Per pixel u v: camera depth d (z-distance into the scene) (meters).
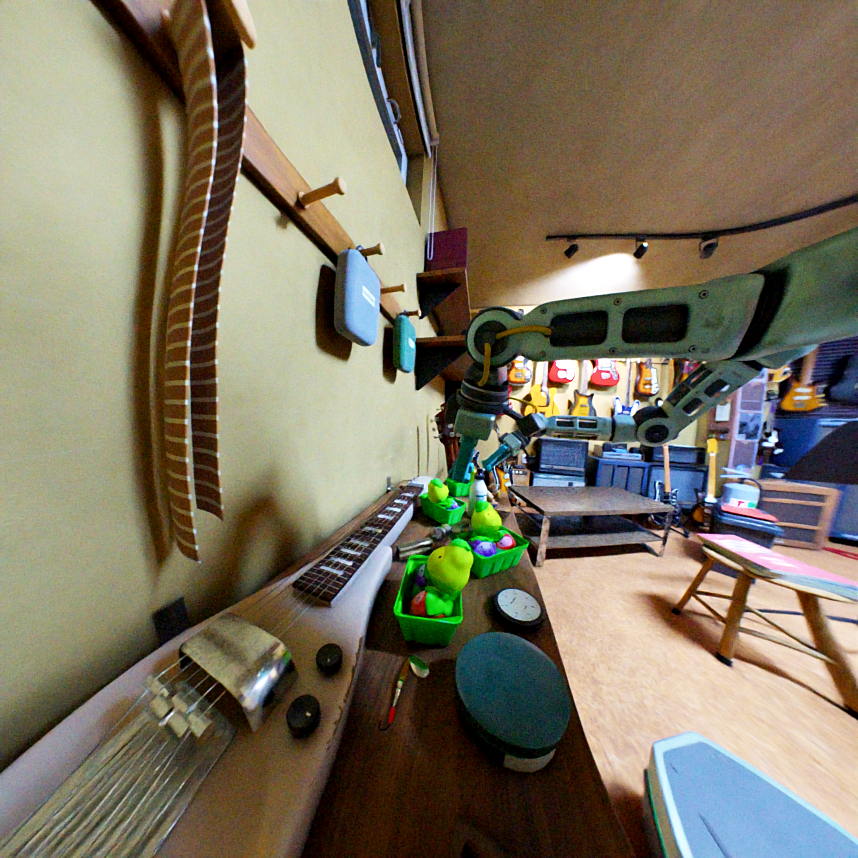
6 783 0.097
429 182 1.004
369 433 0.624
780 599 0.993
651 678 0.665
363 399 0.579
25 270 0.109
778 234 1.191
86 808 0.088
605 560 1.500
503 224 1.499
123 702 0.114
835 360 1.736
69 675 0.129
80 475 0.131
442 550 0.260
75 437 0.128
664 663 0.712
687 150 0.854
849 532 1.524
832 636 0.625
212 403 0.177
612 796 0.435
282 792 0.089
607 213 1.244
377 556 0.330
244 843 0.080
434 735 0.138
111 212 0.133
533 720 0.125
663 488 1.881
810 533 1.452
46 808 0.089
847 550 1.494
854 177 0.981
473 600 0.294
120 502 0.155
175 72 0.149
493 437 2.921
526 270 2.010
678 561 1.388
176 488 0.167
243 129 0.154
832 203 1.060
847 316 0.101
